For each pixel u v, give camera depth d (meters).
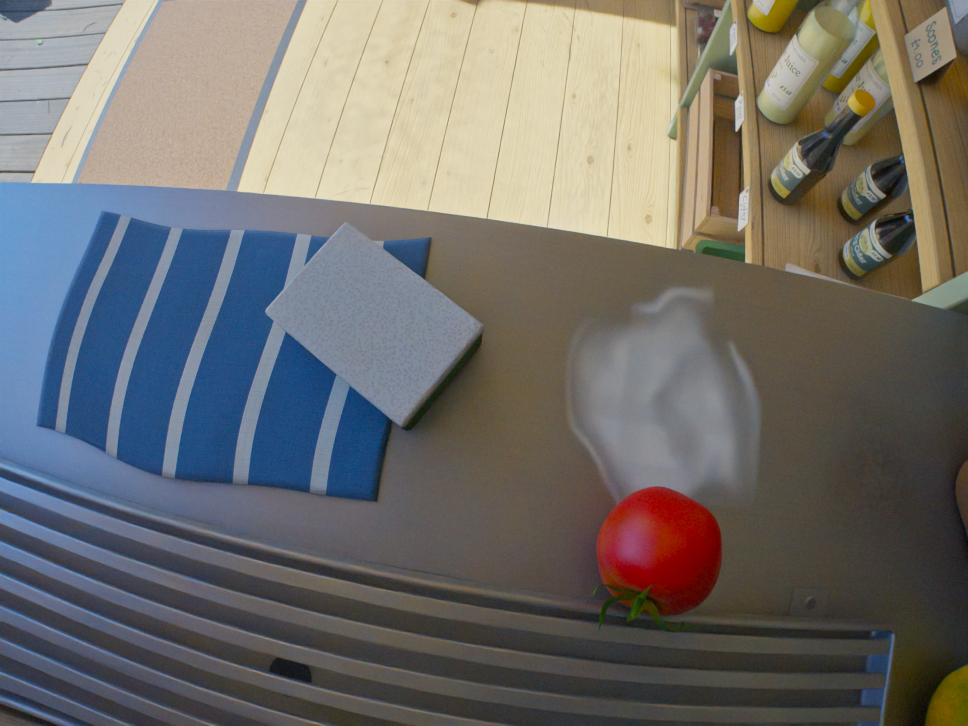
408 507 0.286
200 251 0.320
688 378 0.299
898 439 0.288
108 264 0.320
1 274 0.324
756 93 0.811
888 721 0.250
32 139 1.423
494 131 1.365
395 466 0.291
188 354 0.306
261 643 0.250
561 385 0.299
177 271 0.317
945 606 0.263
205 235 0.323
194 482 0.290
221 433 0.294
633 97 1.388
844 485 0.283
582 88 1.395
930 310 0.306
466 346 0.272
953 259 0.357
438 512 0.285
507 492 0.287
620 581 0.231
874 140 0.793
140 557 0.276
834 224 0.755
